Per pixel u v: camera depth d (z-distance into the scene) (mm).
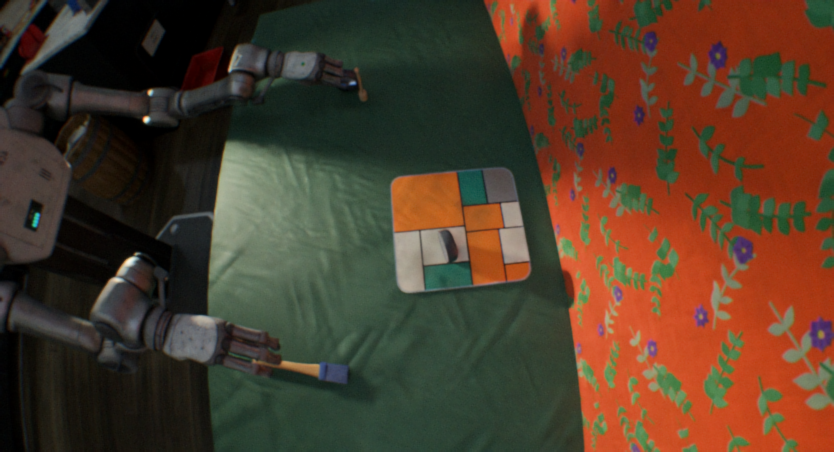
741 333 212
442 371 613
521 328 633
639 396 379
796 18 113
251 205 745
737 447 189
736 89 195
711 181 249
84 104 549
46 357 1289
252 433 577
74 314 1387
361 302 663
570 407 574
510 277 664
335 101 832
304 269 690
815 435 107
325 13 968
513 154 758
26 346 1306
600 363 503
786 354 156
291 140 799
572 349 612
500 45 880
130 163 1439
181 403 1240
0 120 342
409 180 743
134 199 1575
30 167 436
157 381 1272
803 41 114
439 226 705
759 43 156
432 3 958
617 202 434
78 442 1120
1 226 360
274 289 678
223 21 2108
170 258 1181
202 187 1605
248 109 845
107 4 1020
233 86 630
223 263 701
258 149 797
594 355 526
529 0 608
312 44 916
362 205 732
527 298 651
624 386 421
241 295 676
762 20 144
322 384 612
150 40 1301
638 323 393
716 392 235
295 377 617
